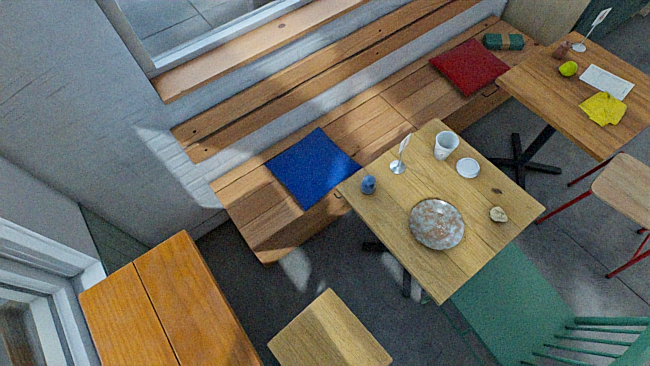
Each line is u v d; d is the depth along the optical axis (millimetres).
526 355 1355
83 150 1218
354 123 1945
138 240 1778
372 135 1901
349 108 1999
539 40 2327
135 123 1268
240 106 1497
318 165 1743
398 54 2011
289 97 1653
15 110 994
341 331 1157
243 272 2008
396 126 1928
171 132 1372
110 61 1057
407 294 1893
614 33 2879
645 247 2002
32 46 909
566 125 1536
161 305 946
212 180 1795
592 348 1760
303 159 1758
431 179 1426
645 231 2048
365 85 2034
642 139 2362
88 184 1336
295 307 1904
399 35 1836
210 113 1421
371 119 1956
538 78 1677
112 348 898
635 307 1847
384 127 1924
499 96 2388
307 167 1737
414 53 2112
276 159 1784
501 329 1403
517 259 1539
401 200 1384
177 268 995
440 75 2102
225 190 1763
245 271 2010
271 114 1662
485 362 1746
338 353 1125
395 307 1887
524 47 2195
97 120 1169
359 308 1891
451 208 1337
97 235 1345
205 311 935
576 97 1612
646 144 2342
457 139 1391
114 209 1516
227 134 1574
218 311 934
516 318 1421
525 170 2275
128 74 1120
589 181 2220
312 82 1677
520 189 1391
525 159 2164
